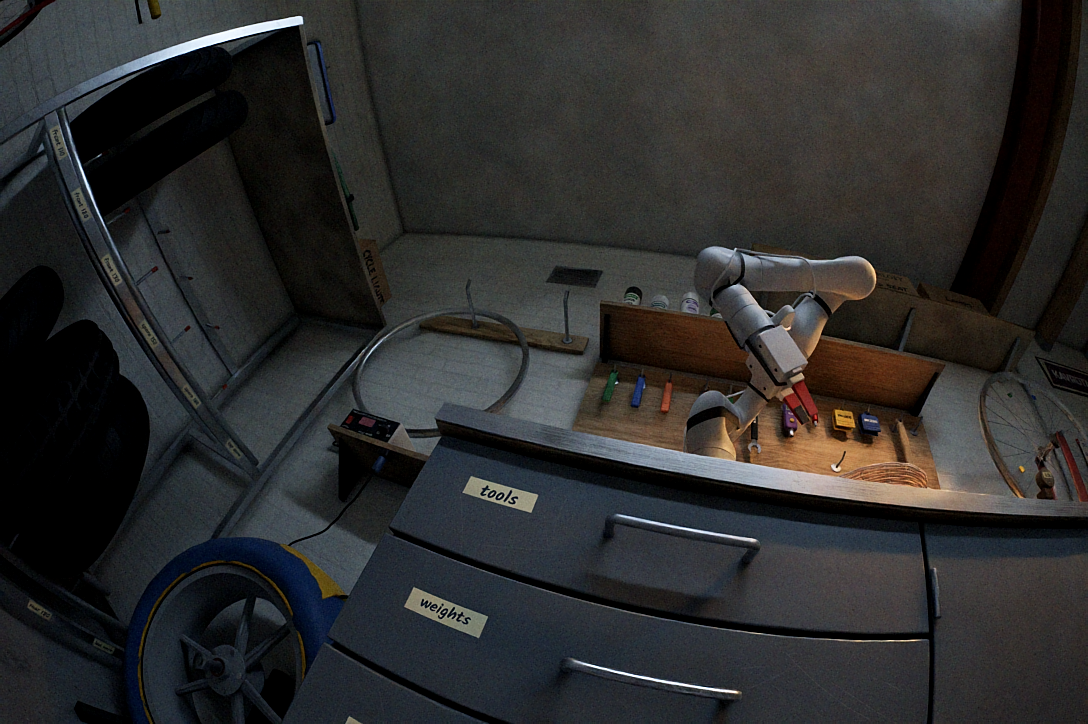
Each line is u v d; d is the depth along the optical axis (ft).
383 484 3.852
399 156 7.049
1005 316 4.818
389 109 6.432
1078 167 2.623
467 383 4.834
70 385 1.655
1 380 1.062
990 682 0.638
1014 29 2.145
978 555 1.018
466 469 1.628
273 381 5.081
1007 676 0.616
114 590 2.599
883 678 0.829
